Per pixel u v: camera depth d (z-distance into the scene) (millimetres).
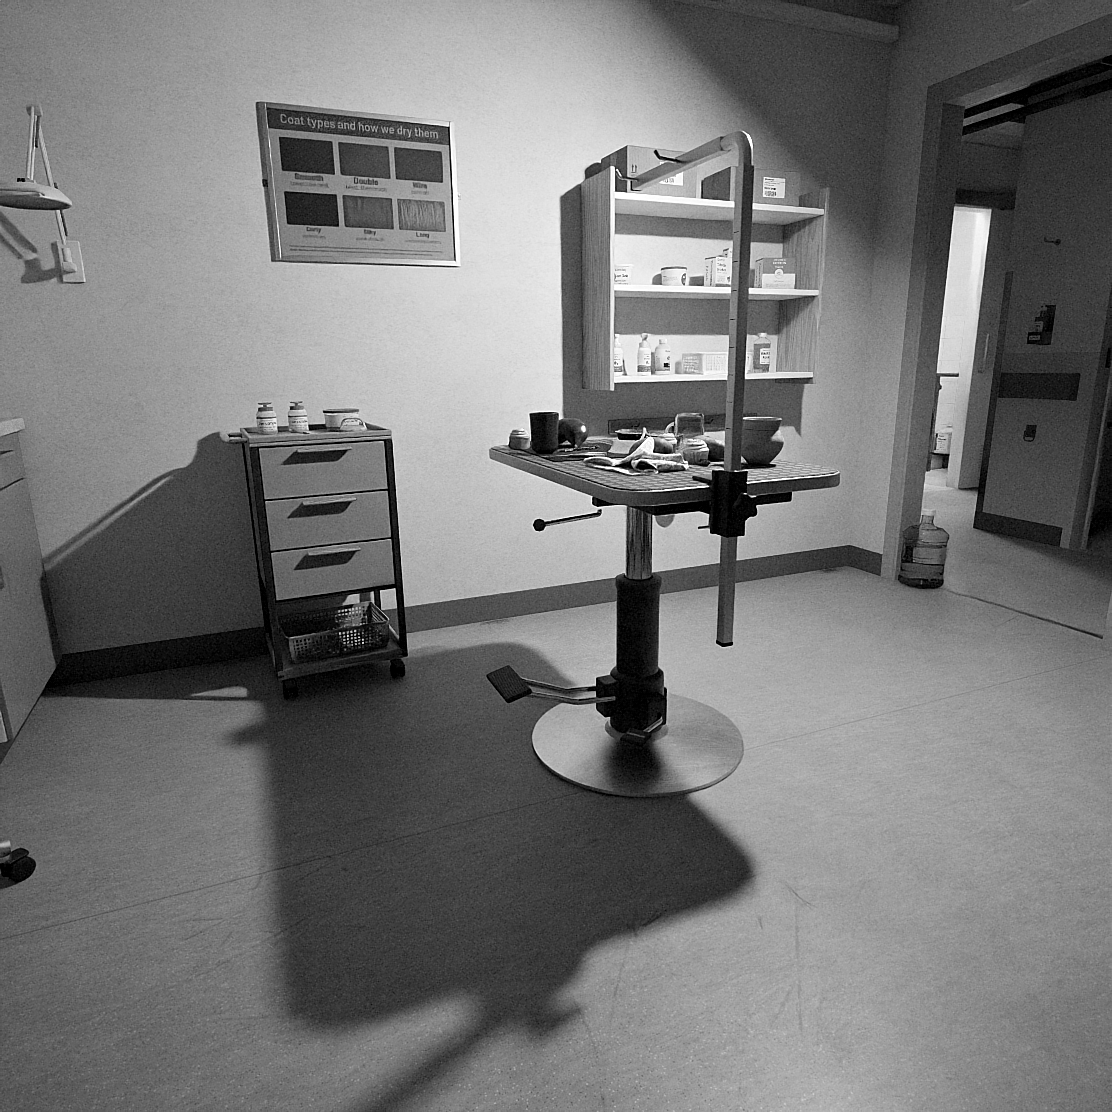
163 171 2286
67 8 2108
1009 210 5484
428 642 2839
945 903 1441
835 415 3542
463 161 2623
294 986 1272
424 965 1313
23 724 2217
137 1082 1103
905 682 2423
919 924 1389
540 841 1650
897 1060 1119
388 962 1321
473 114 2600
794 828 1680
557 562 3136
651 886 1502
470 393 2824
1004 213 5398
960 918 1401
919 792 1810
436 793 1840
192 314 2405
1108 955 1307
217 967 1314
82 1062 1135
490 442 2900
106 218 2257
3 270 2187
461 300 2731
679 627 2956
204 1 2228
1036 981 1256
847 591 3375
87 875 1558
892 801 1776
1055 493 4082
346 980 1283
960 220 6682
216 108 2302
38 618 2261
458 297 2725
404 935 1383
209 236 2374
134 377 2381
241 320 2464
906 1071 1102
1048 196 3933
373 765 1973
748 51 2948
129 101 2213
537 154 2718
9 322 2222
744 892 1481
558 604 3177
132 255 2304
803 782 1862
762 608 3164
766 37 2964
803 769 1921
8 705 1918
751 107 3008
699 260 3074
